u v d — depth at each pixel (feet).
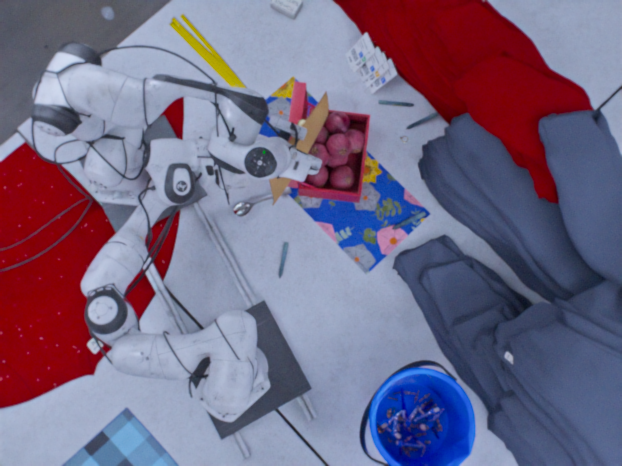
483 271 8.007
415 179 8.424
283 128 6.431
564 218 7.233
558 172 7.008
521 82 7.154
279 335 7.947
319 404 7.924
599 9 8.847
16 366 7.958
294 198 8.368
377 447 6.995
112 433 7.853
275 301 8.139
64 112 5.954
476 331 7.740
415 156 8.478
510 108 7.093
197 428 7.869
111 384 7.954
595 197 7.252
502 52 7.350
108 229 8.258
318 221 8.317
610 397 6.500
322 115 7.204
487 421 7.857
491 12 7.687
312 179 8.167
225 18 8.801
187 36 8.748
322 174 8.173
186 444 7.837
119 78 5.865
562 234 7.549
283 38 8.756
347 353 8.032
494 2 8.860
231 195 8.374
